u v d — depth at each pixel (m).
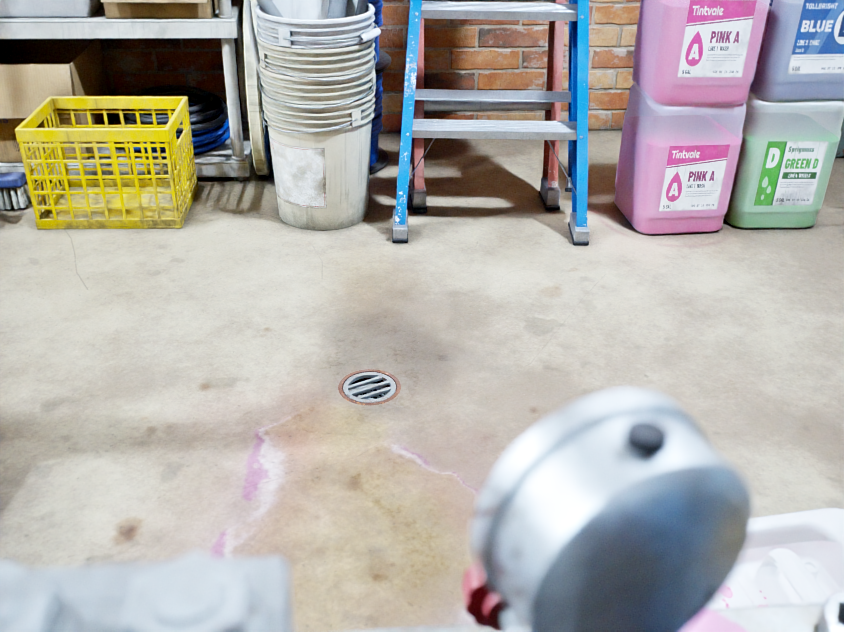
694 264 2.366
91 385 1.837
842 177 2.936
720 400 1.831
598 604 0.195
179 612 0.200
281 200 2.518
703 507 0.193
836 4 2.243
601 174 2.920
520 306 2.154
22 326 2.032
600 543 0.185
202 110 2.809
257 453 1.658
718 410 1.801
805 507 1.557
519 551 0.196
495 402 1.811
